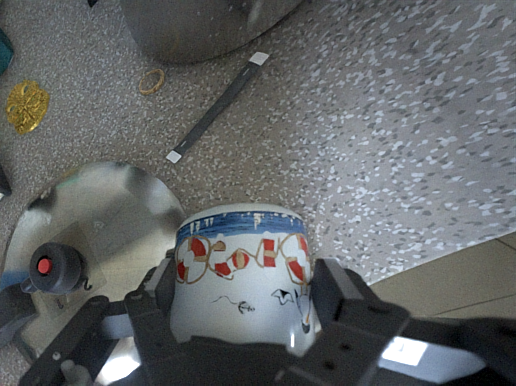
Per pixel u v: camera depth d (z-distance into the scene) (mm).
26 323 246
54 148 290
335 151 164
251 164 189
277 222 113
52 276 197
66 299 218
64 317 220
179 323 135
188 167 213
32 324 241
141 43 229
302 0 179
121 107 250
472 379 66
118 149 248
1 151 339
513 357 56
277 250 111
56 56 302
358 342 60
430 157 145
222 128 201
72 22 292
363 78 161
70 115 282
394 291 766
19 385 83
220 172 200
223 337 113
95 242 209
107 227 207
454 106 144
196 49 201
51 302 225
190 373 63
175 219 195
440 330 69
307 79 175
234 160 195
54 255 198
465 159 140
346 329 64
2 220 324
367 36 163
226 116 200
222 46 195
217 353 77
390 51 158
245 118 193
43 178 294
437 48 150
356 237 156
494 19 144
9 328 241
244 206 118
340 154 163
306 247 119
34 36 325
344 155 162
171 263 138
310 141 171
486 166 138
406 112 151
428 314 734
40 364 90
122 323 116
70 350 93
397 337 70
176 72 223
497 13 143
